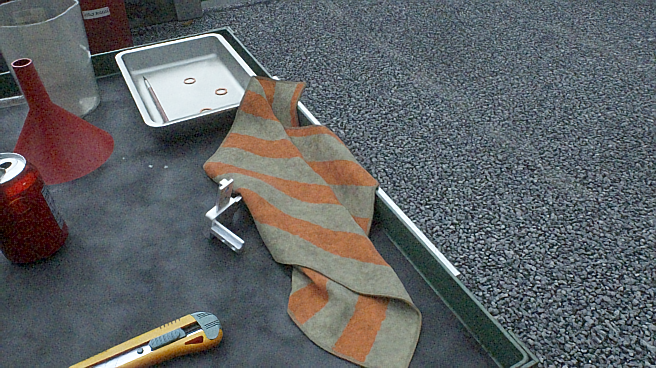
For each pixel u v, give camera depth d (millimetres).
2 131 725
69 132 644
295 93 715
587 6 3207
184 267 533
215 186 633
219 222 553
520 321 1439
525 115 2248
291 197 603
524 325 1429
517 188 1879
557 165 1979
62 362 451
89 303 499
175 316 487
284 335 471
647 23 3008
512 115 2253
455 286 475
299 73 2546
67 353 458
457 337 470
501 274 1562
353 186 589
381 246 556
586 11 3151
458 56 2699
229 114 716
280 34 2910
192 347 448
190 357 454
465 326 478
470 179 1919
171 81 829
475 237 1688
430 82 2474
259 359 453
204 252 549
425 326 479
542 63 2630
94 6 2390
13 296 506
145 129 729
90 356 455
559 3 3256
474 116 2246
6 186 474
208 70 858
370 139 2110
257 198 566
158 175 650
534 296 1502
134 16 2916
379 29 2963
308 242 539
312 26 2985
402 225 532
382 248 554
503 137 2123
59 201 612
